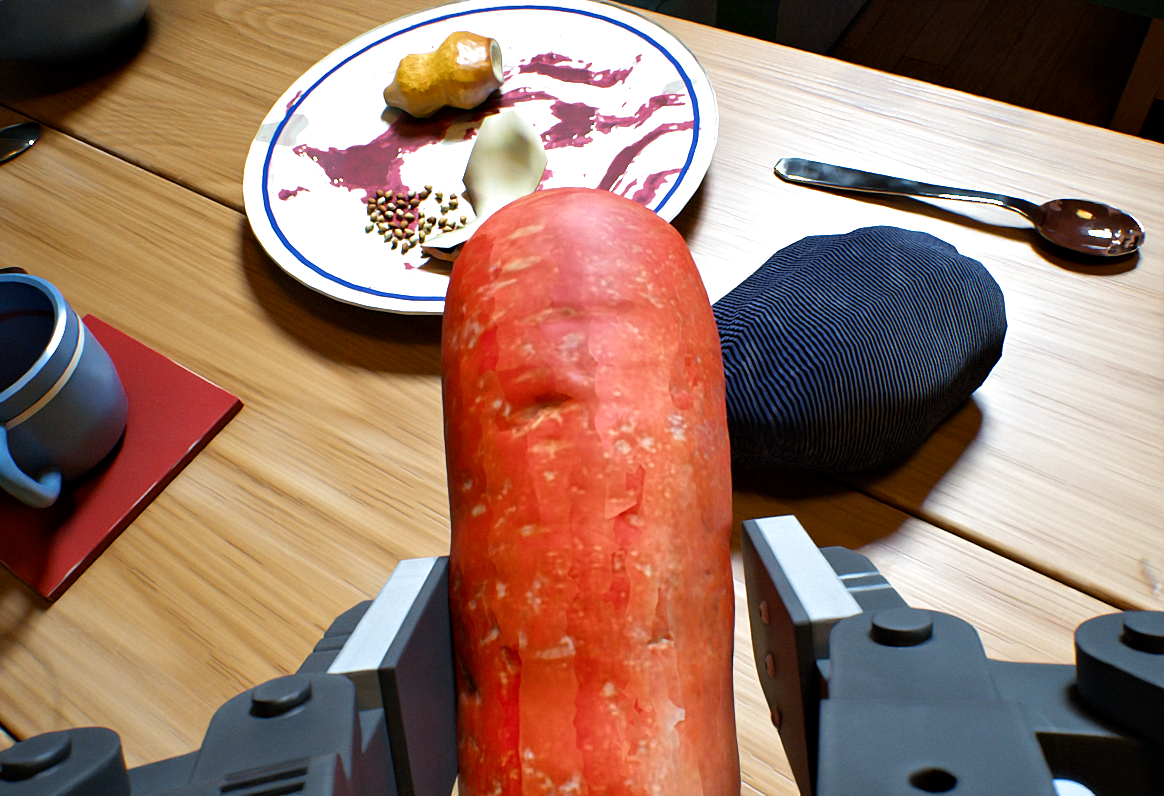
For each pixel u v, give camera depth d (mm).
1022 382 314
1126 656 72
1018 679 80
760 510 298
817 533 292
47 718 287
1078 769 71
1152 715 68
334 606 297
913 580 279
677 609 106
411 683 95
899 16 1649
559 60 433
